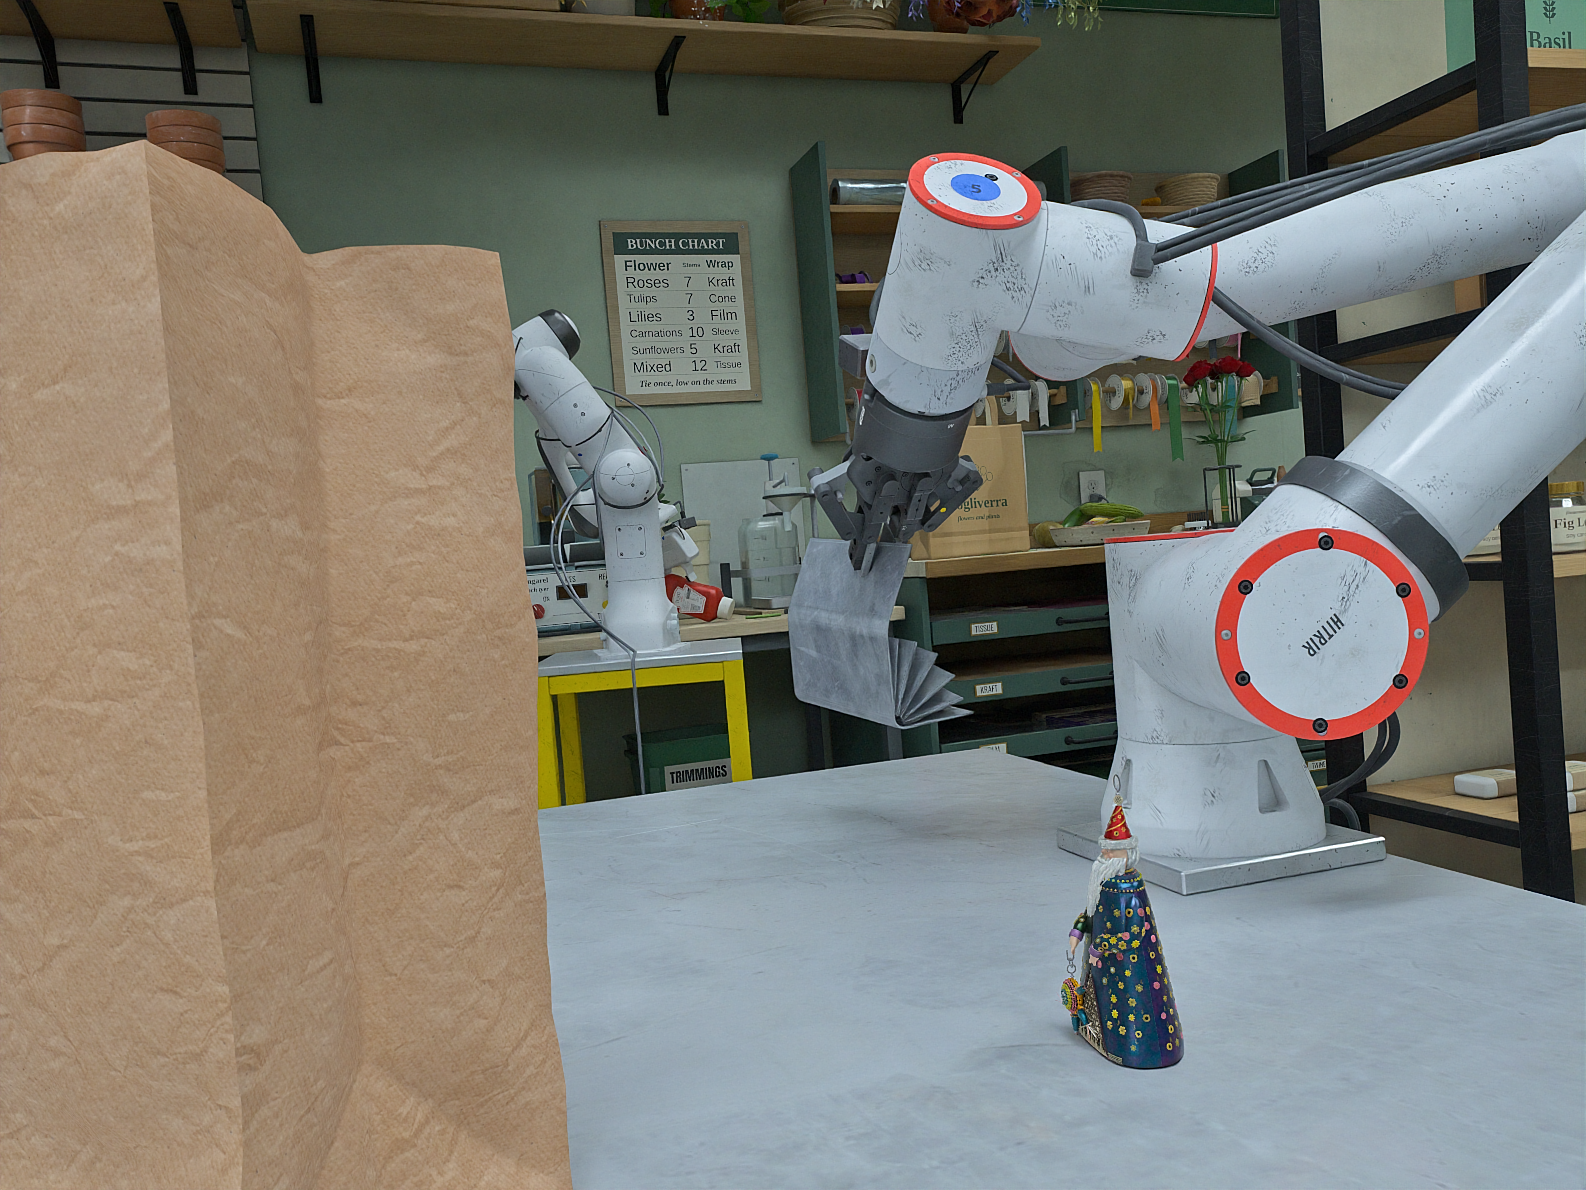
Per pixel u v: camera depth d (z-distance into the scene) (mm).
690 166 3456
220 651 353
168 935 355
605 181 3386
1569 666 2111
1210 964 692
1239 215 731
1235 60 3983
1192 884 820
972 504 3005
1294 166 1927
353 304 435
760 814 1180
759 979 724
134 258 340
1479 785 1839
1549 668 1616
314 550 407
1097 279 759
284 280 396
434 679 441
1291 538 709
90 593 351
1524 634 1618
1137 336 780
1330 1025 599
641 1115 560
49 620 355
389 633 430
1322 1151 484
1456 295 1781
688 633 2799
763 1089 576
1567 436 737
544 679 2316
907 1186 480
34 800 360
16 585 359
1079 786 1192
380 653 427
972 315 780
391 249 440
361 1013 427
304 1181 388
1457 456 727
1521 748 1637
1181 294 762
